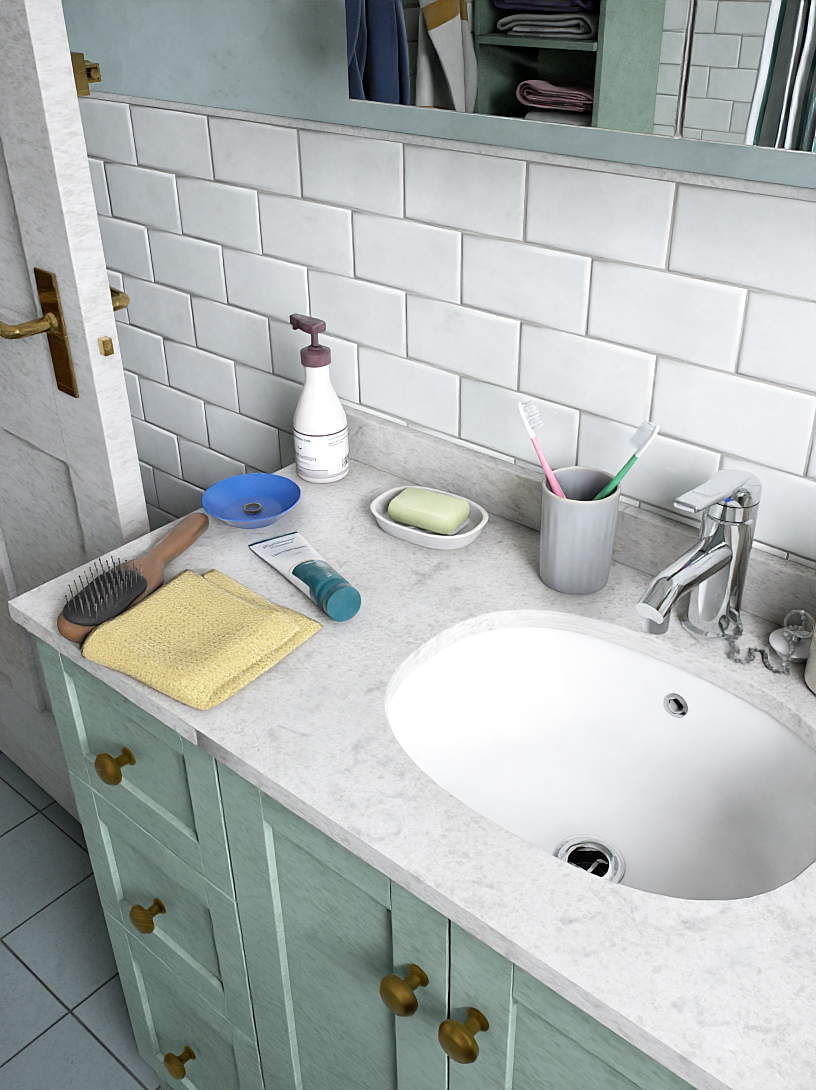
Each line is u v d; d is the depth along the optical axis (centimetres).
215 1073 124.3
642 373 96.2
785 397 87.9
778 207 81.8
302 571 99.8
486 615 97.7
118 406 123.0
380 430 120.4
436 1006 79.6
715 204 85.1
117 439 124.5
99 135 136.2
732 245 85.5
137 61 126.0
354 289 116.6
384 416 122.0
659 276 91.0
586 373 100.3
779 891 69.5
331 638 94.8
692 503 80.8
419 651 93.4
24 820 191.5
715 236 86.2
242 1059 113.6
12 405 137.7
